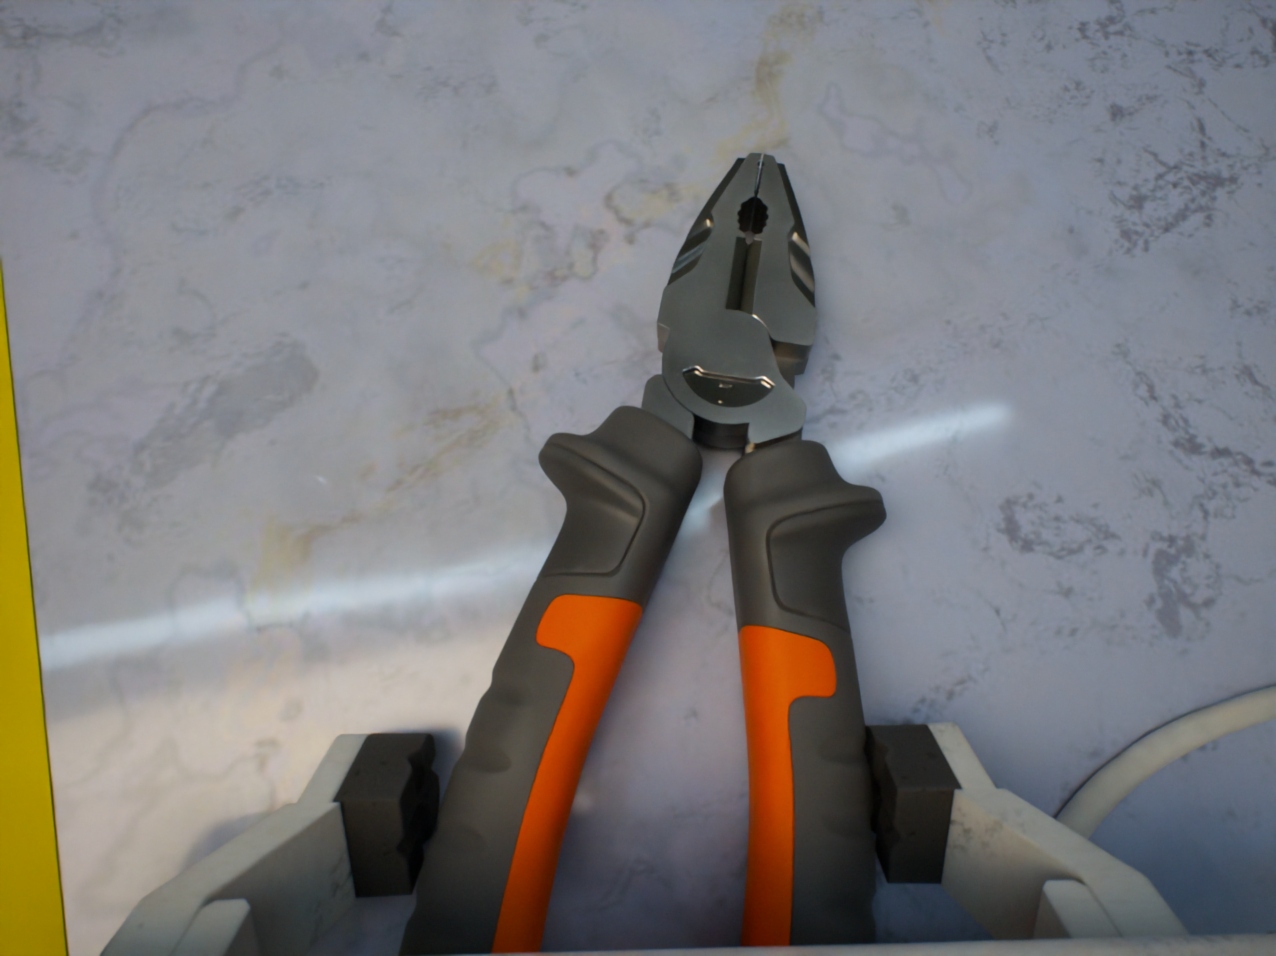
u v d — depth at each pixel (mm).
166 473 145
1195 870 137
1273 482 162
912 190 178
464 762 115
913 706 142
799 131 181
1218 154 189
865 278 170
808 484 132
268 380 152
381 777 112
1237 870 137
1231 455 163
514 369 157
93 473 144
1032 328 169
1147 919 88
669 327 147
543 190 171
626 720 137
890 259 172
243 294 157
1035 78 192
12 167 162
